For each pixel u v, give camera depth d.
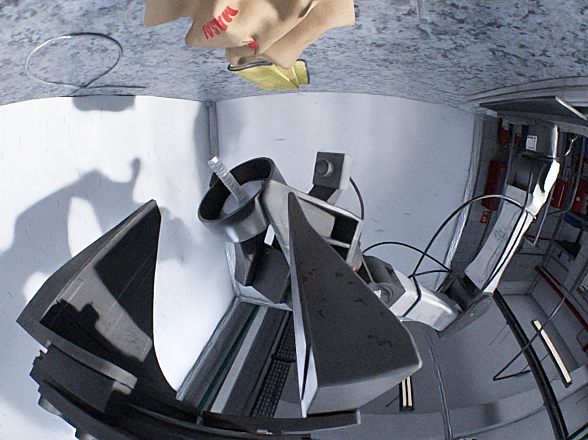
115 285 0.060
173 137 0.482
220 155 0.691
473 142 0.482
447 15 0.092
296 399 1.825
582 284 0.446
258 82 0.362
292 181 0.678
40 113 0.126
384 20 0.135
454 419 1.056
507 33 0.070
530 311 2.176
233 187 0.121
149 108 0.369
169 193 0.502
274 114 0.597
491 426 0.808
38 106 0.117
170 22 0.117
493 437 0.746
